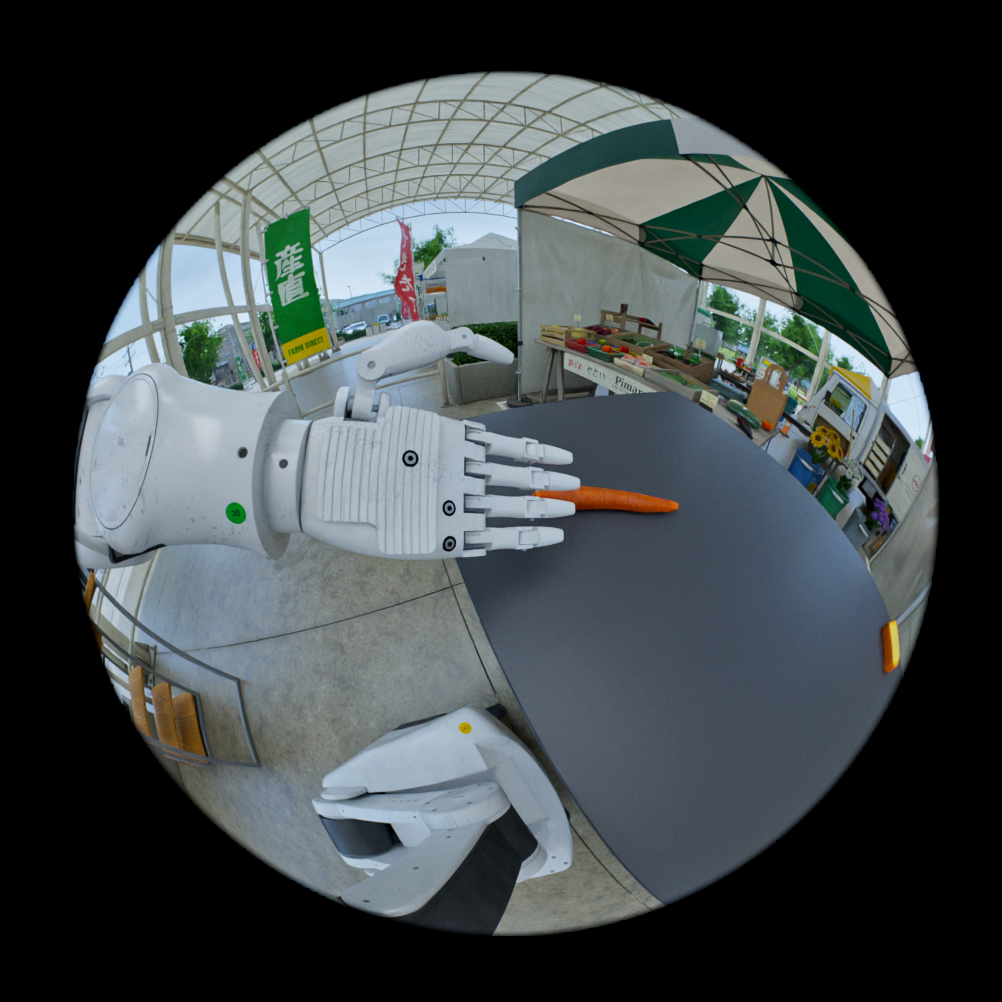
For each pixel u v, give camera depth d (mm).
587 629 170
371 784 255
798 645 106
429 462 115
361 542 97
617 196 848
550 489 177
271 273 779
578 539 232
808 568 164
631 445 353
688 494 274
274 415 65
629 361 1145
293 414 91
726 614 158
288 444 70
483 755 353
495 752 377
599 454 333
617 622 172
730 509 252
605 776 87
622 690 133
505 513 153
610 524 243
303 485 82
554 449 178
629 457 329
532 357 2124
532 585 200
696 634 152
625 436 372
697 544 218
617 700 128
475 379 2319
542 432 375
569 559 216
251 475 53
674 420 435
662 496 272
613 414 432
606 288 1795
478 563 216
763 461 346
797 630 118
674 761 82
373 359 93
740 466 326
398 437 107
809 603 132
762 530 222
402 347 98
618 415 430
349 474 92
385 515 101
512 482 158
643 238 1357
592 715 123
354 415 99
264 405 57
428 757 336
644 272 1716
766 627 136
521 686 142
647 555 214
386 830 162
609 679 140
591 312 1981
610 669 146
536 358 2148
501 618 180
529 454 168
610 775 87
